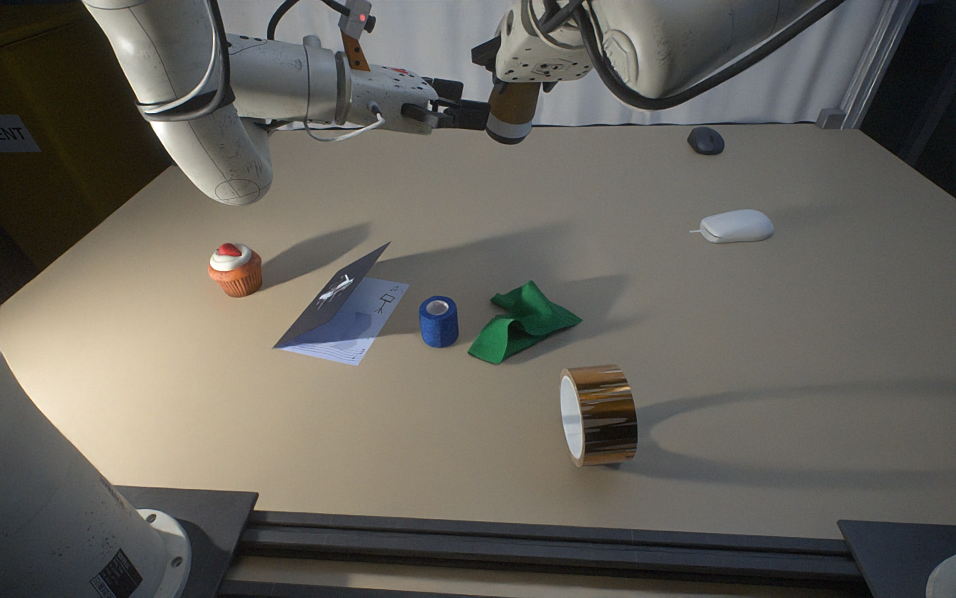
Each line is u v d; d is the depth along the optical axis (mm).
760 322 665
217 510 453
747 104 1168
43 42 1506
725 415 554
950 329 641
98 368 649
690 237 828
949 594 369
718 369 606
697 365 612
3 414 269
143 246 875
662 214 887
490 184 1003
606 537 427
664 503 479
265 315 718
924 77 1864
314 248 848
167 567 407
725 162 1036
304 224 911
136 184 1920
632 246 814
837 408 555
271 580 440
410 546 428
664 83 313
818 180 961
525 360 630
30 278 2049
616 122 1214
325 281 775
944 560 389
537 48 449
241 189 513
